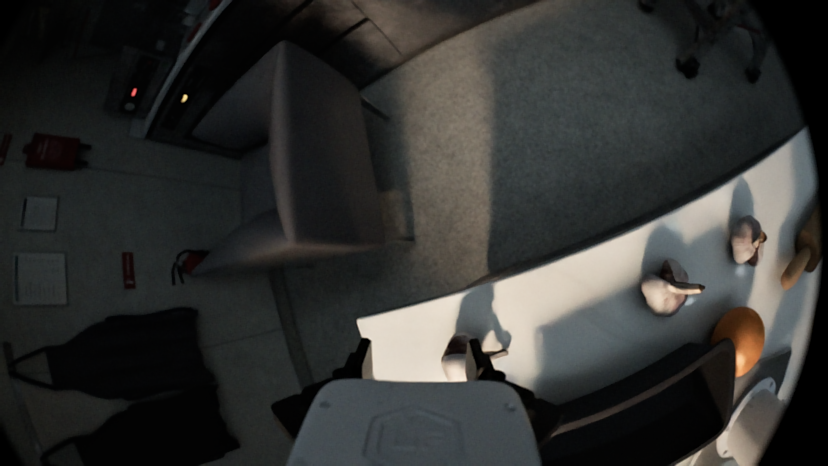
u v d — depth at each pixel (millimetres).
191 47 727
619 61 764
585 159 890
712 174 565
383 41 1085
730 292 130
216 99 1323
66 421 324
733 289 127
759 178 98
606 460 168
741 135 423
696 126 590
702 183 601
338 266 1457
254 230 715
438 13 967
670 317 177
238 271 902
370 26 977
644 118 738
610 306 216
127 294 817
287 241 619
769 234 89
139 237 942
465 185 1140
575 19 842
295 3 752
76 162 651
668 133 681
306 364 1558
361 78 1306
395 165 1307
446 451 79
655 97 694
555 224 956
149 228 1001
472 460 73
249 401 1140
